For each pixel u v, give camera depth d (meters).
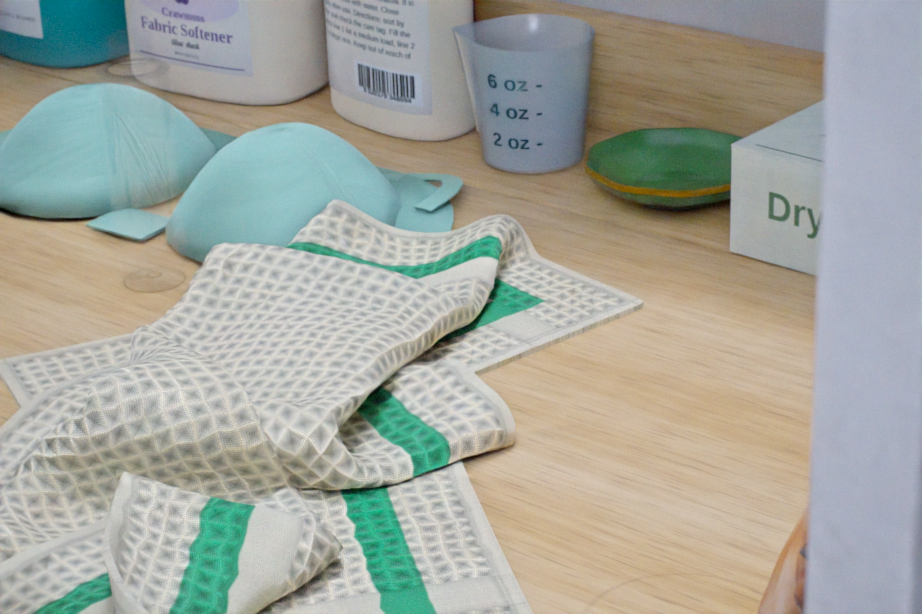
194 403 0.841
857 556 0.314
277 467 0.854
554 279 1.059
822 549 0.318
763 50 1.167
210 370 0.859
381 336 0.929
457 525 0.843
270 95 1.316
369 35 1.243
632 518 0.851
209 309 0.982
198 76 1.331
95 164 1.162
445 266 1.054
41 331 1.033
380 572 0.811
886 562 0.311
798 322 1.011
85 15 1.390
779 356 0.979
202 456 0.842
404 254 1.079
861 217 0.293
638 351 0.989
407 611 0.788
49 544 0.809
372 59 1.248
